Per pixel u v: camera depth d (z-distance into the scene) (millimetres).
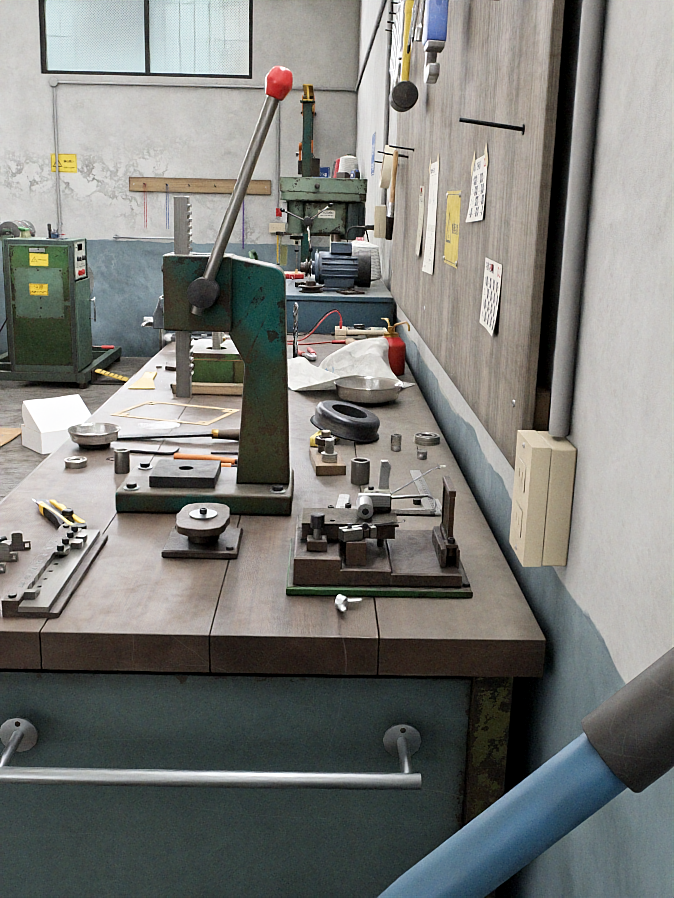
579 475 901
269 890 1062
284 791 1031
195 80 7243
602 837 802
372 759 1023
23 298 6271
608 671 798
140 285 7620
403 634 965
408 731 990
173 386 2088
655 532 695
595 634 837
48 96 7250
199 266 1261
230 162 7398
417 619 1001
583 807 340
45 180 7404
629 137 771
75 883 1055
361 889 1064
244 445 1335
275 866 1054
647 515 712
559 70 920
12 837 1039
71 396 5071
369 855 1053
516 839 344
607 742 336
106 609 1003
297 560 1047
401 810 1039
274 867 1054
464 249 1441
